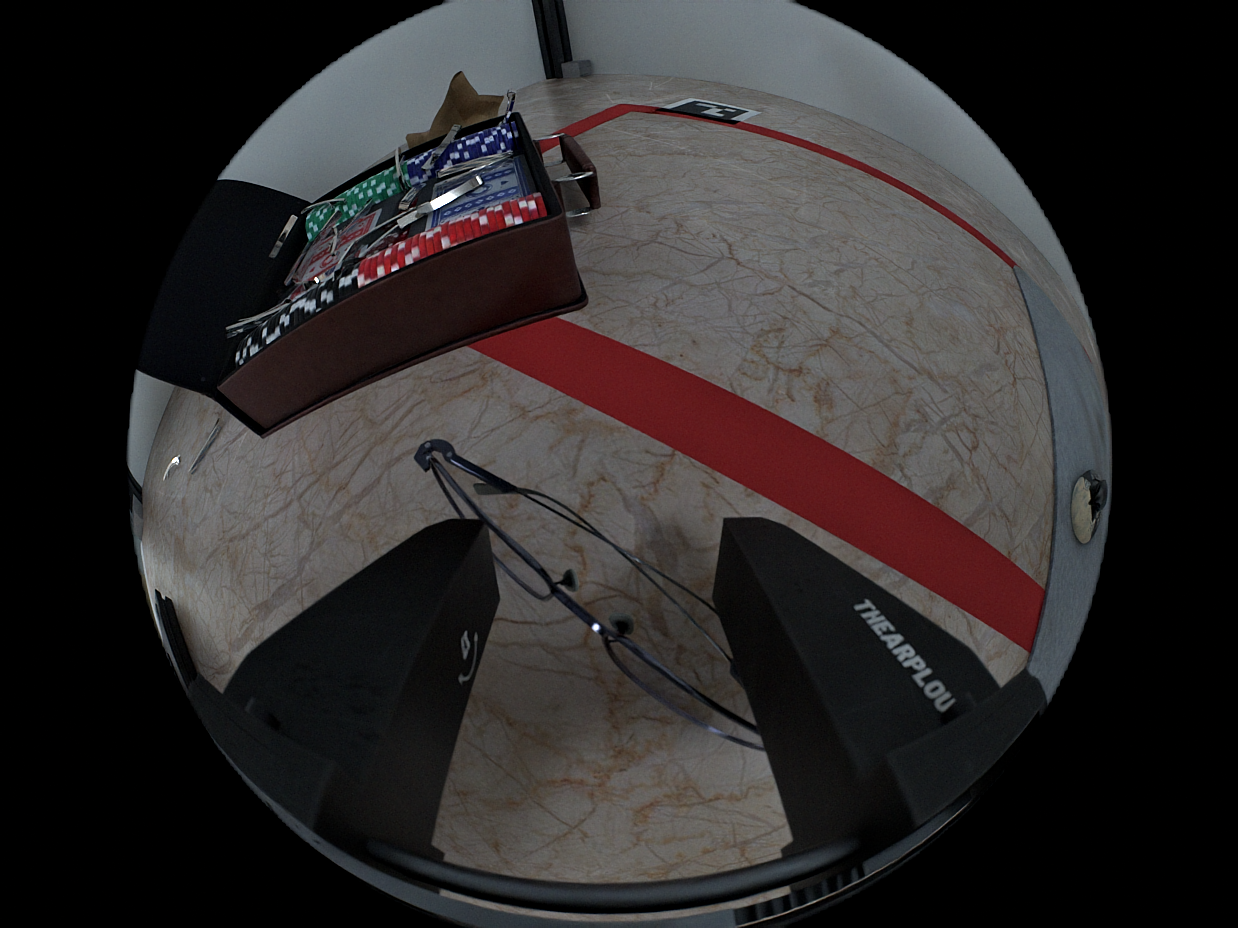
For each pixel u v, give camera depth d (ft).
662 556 0.409
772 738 0.181
